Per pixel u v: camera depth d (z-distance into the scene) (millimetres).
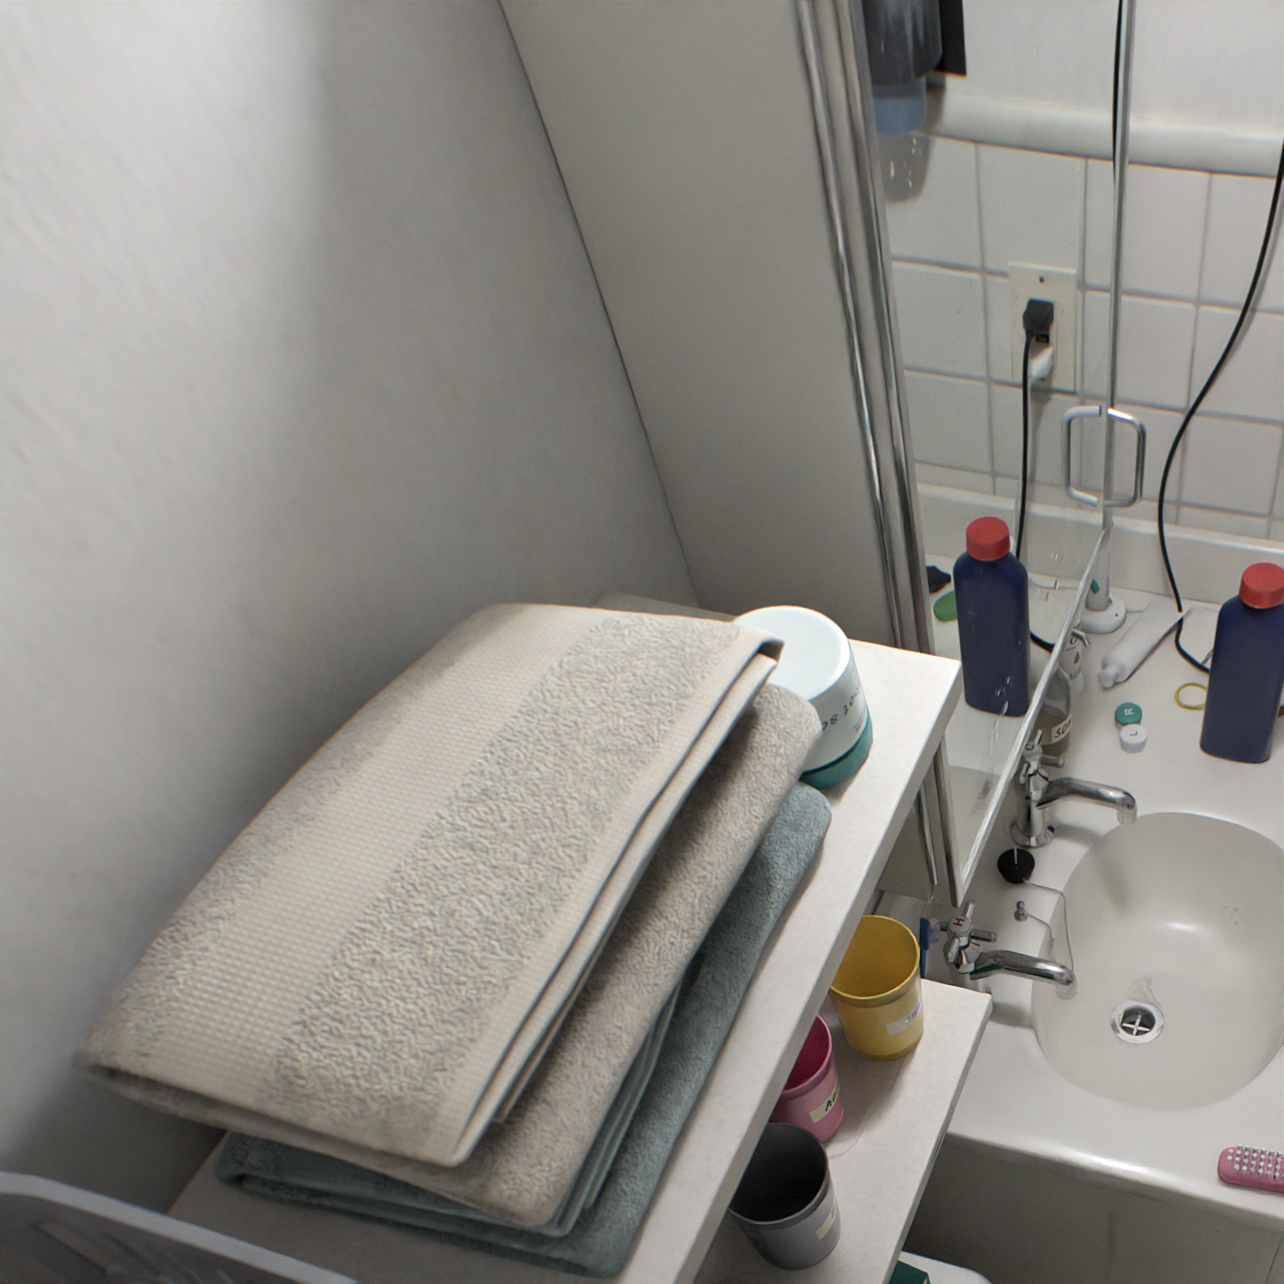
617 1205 468
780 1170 797
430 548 551
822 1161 759
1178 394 1367
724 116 543
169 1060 408
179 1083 407
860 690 587
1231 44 1127
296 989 413
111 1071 435
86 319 415
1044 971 1182
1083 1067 1396
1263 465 1405
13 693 409
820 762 584
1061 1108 1207
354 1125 395
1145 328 1321
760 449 666
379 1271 485
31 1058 438
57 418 410
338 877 434
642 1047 469
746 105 537
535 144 570
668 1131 486
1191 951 1471
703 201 572
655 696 471
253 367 461
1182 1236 1265
